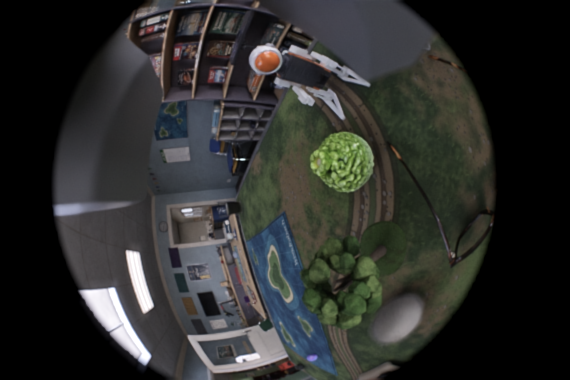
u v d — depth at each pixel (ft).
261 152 1.496
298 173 0.983
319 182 0.814
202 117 6.329
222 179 12.597
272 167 1.309
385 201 0.468
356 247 0.315
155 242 9.191
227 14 1.927
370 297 0.219
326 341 0.662
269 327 4.694
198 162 9.423
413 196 0.355
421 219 0.319
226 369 2.587
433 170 0.273
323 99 0.646
